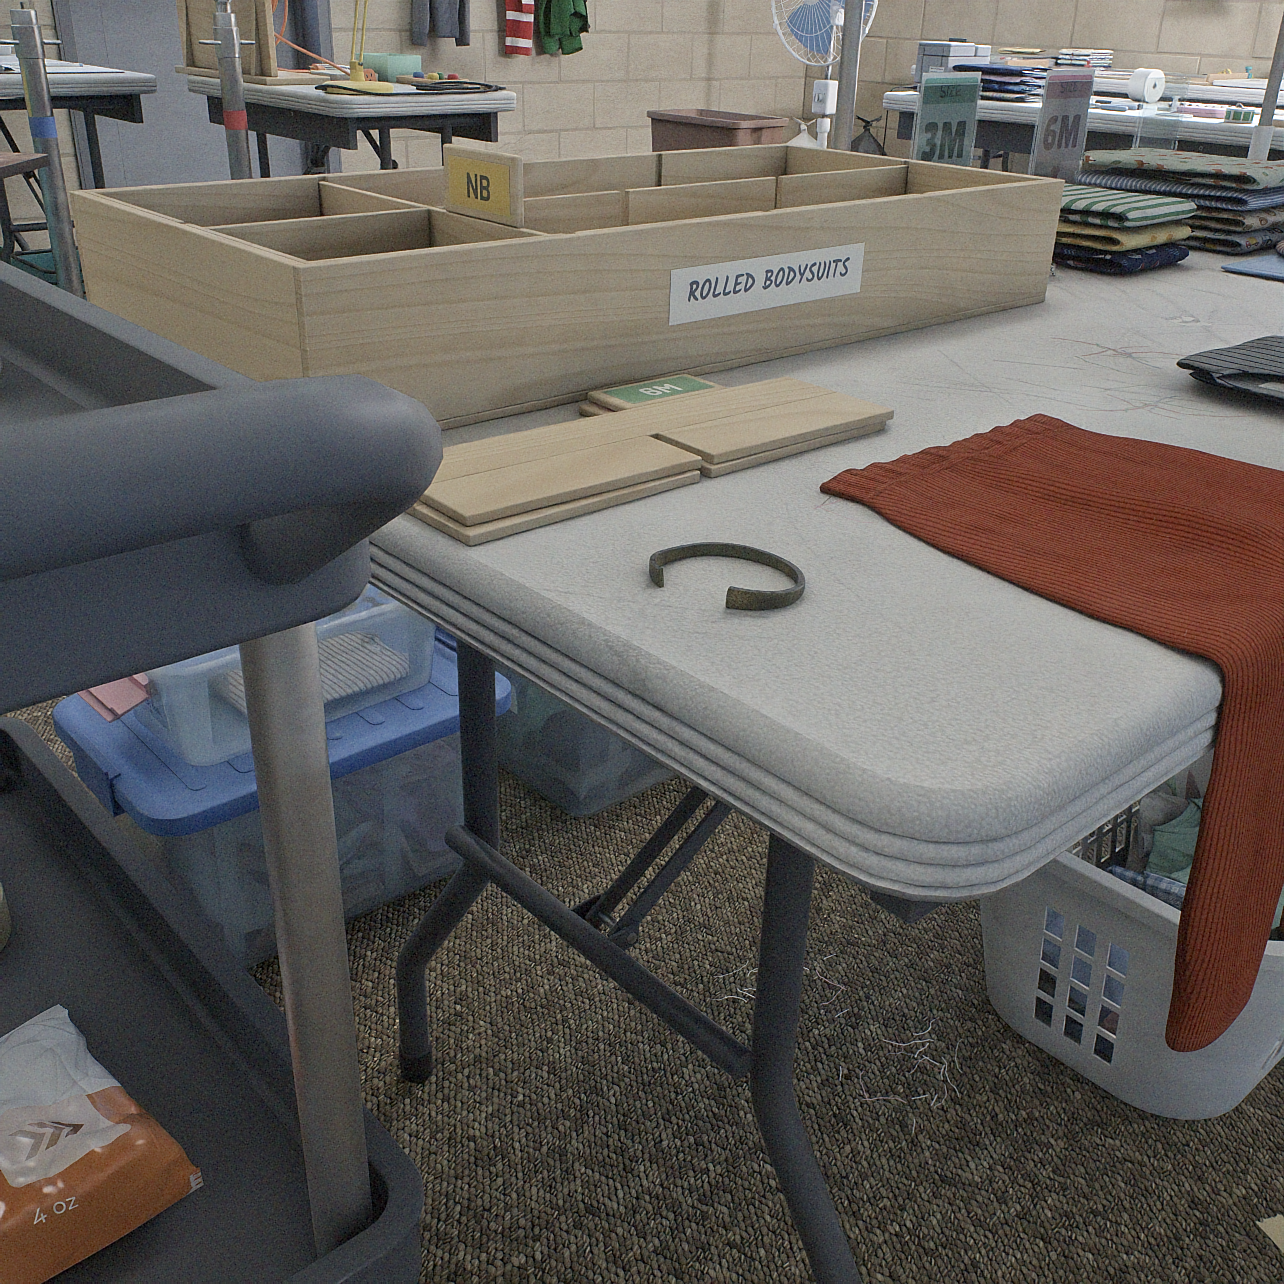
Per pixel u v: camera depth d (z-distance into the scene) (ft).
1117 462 2.314
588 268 2.508
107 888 2.540
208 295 2.402
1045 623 1.734
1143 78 11.634
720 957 4.746
